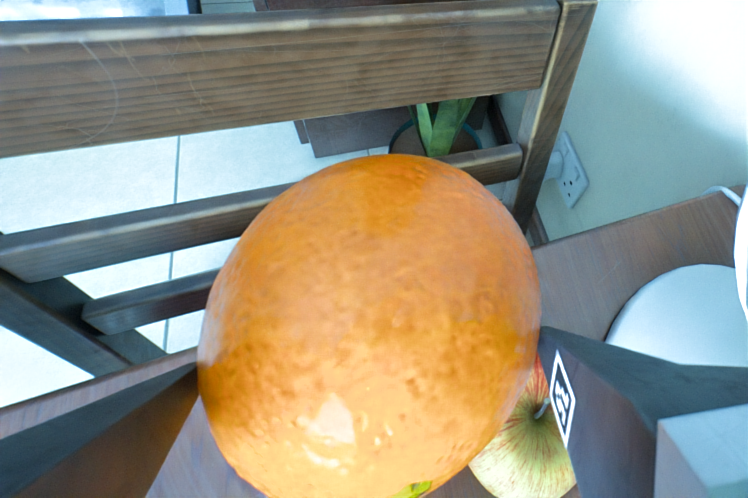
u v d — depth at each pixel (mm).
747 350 314
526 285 104
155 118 259
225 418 81
